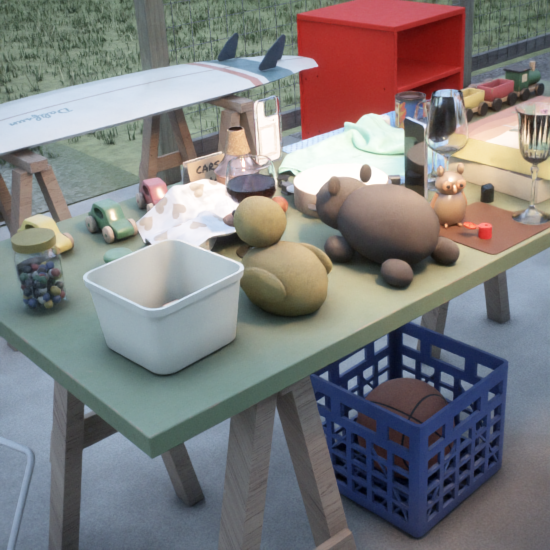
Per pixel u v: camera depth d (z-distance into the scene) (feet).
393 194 4.999
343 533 5.287
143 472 7.609
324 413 6.973
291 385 4.490
